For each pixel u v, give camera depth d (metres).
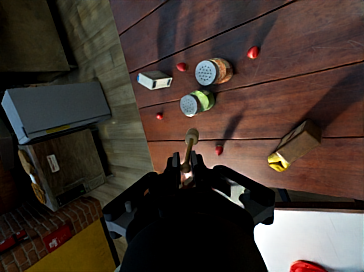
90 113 2.045
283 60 0.393
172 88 0.601
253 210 0.126
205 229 0.078
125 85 1.924
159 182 0.170
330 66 0.351
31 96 1.674
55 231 2.825
